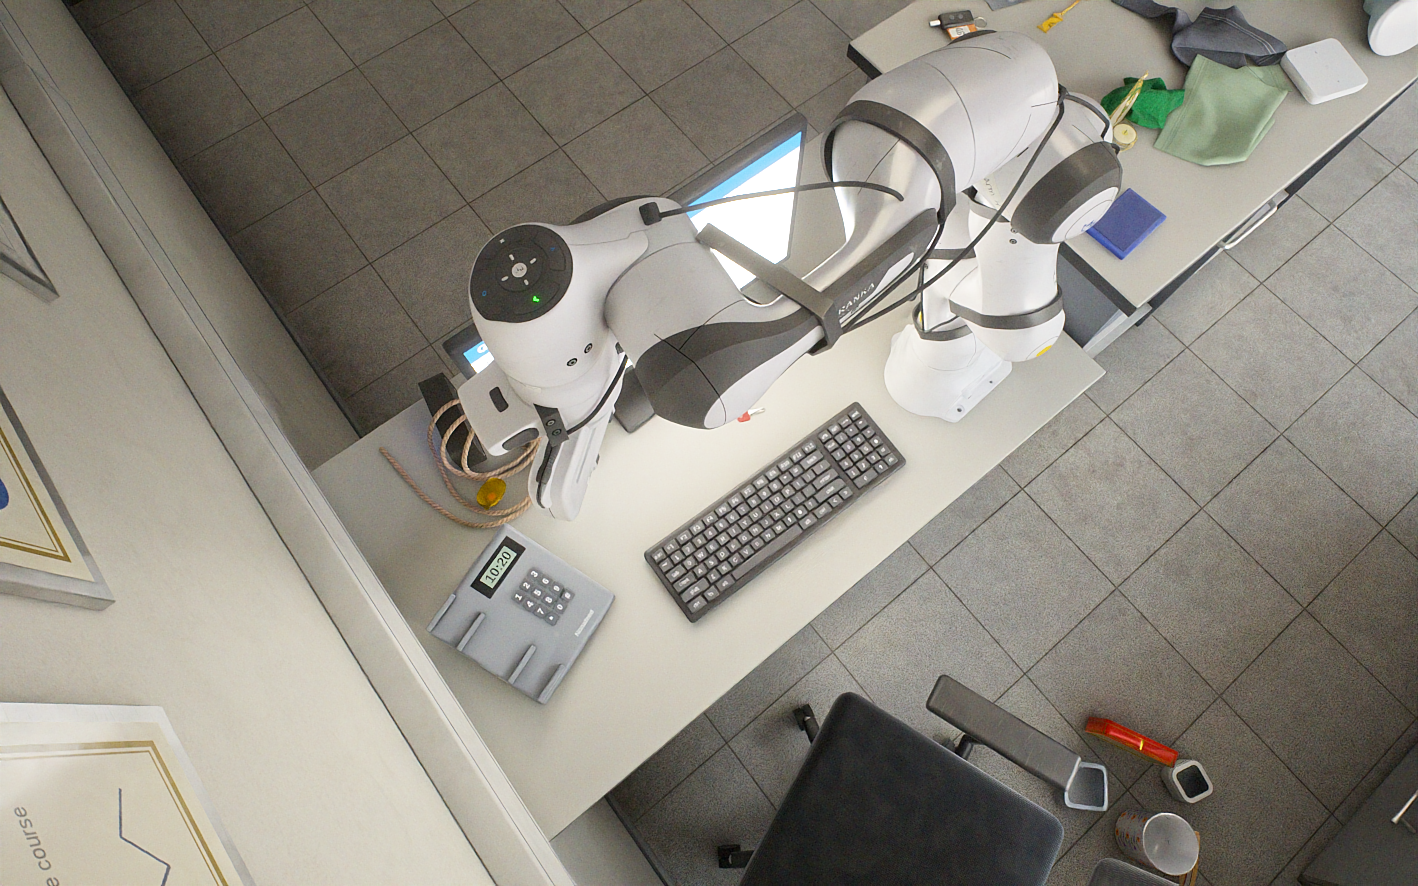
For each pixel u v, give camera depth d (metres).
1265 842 1.807
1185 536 2.048
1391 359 2.228
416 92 2.505
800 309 0.551
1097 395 2.179
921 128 0.579
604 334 0.576
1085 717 1.894
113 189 1.245
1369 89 1.381
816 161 1.521
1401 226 2.379
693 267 0.545
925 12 1.428
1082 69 1.388
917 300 1.421
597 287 0.536
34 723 0.439
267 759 0.652
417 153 2.425
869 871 1.331
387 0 2.633
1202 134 1.335
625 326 0.552
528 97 2.503
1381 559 2.033
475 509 1.273
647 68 2.549
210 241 2.010
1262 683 1.926
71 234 1.092
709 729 1.875
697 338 0.522
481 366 0.953
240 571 0.849
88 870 0.406
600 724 1.172
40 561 0.538
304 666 0.833
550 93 2.510
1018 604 1.983
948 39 1.408
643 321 0.539
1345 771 1.861
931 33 1.412
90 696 0.515
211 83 2.507
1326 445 2.138
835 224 1.473
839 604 1.978
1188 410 2.168
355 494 1.287
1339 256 2.341
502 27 2.600
